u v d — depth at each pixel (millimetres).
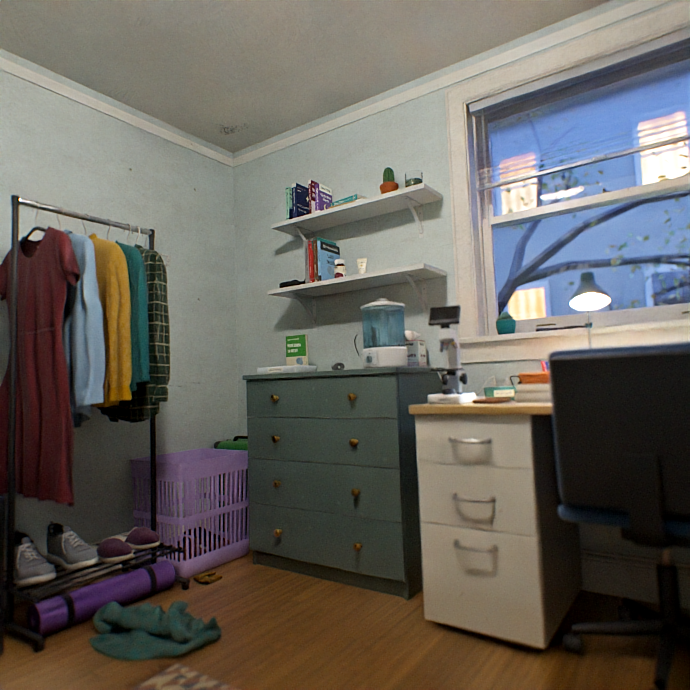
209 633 1686
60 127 2383
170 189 2858
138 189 2693
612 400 1339
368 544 2055
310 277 2612
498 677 1441
